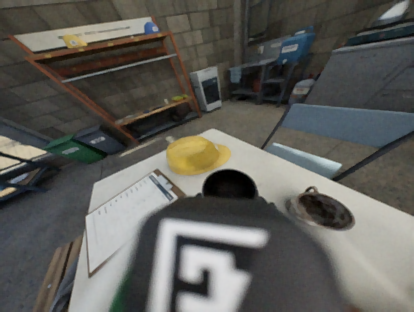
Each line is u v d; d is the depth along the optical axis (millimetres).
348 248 211
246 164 415
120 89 1777
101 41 1381
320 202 253
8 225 1254
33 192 1638
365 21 1241
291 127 618
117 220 347
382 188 790
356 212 248
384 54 954
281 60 1653
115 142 1903
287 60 1602
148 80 1884
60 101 1538
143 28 1434
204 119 2359
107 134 1795
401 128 369
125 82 1751
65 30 1176
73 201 1327
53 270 500
